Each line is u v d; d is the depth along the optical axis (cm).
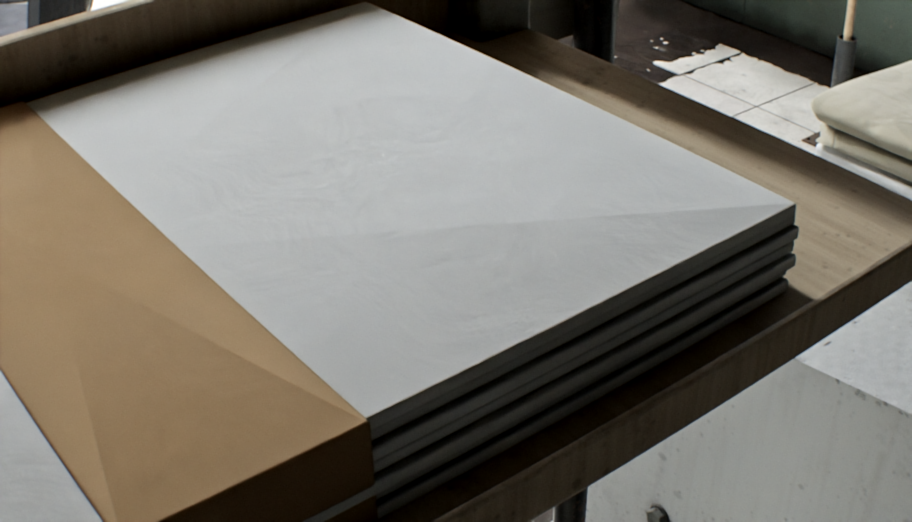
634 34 417.8
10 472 23.2
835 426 59.7
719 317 32.1
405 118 37.3
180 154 35.5
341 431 24.3
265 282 29.3
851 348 60.9
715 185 33.2
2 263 30.2
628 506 78.0
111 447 23.9
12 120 38.0
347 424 24.5
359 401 25.2
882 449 57.4
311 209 32.4
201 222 31.9
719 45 407.4
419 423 25.9
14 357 26.6
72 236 31.3
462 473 27.4
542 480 27.9
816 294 33.6
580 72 47.7
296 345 27.0
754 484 66.6
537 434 28.7
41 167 34.9
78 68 41.3
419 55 41.8
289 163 34.8
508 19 51.0
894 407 55.8
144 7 42.0
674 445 71.6
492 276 29.4
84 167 34.8
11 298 28.7
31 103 39.3
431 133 36.3
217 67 41.4
